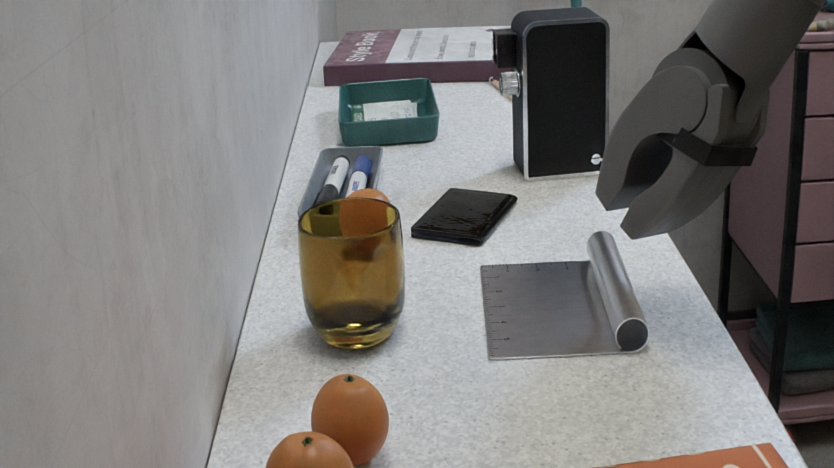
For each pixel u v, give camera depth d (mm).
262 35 999
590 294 803
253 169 903
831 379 2143
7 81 332
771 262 2048
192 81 651
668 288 808
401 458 621
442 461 616
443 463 614
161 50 566
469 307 799
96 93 438
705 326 748
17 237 337
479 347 741
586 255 874
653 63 2263
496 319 775
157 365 524
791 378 2141
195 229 641
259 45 975
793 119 1863
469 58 1411
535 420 651
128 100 492
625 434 630
